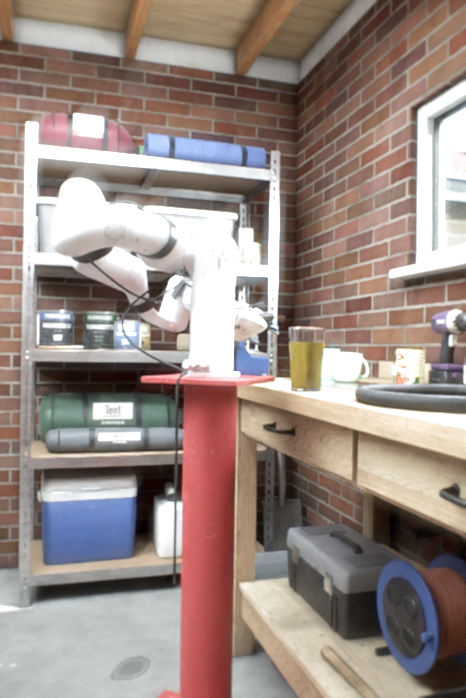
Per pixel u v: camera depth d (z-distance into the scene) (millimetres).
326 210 2608
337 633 1534
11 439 2568
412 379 1582
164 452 2361
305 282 2816
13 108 2559
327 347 2579
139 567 2315
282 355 2931
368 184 2259
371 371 2218
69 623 2069
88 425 2406
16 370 2572
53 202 2270
